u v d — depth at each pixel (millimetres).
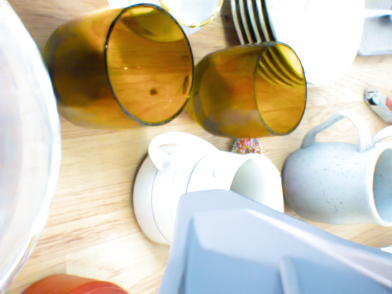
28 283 383
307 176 567
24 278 381
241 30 524
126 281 445
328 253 112
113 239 435
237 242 120
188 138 393
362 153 550
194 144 391
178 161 431
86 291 362
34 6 389
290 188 582
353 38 604
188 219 128
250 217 126
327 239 113
